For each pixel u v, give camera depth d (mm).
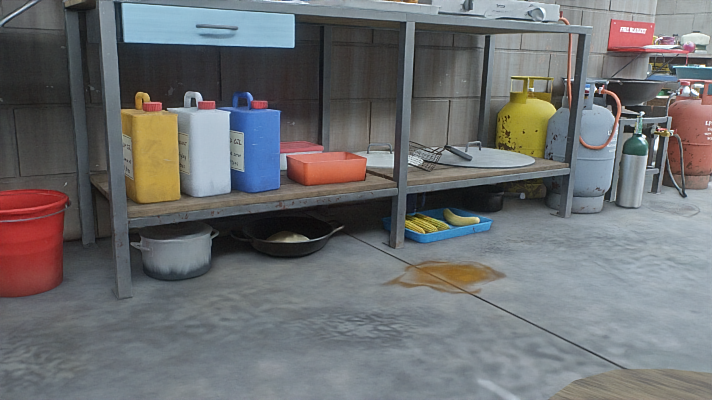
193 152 1731
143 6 1491
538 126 2841
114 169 1543
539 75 3191
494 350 1403
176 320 1509
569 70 2582
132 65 2079
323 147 2285
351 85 2575
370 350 1385
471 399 1198
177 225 1815
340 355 1358
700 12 6135
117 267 1601
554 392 1232
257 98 2354
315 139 2535
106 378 1235
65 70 1970
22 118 1932
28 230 1579
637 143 2746
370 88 2631
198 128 1718
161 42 1532
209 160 1759
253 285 1750
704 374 641
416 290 1749
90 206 2036
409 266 1944
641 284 1850
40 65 1928
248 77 2315
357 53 2556
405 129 2026
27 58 1904
